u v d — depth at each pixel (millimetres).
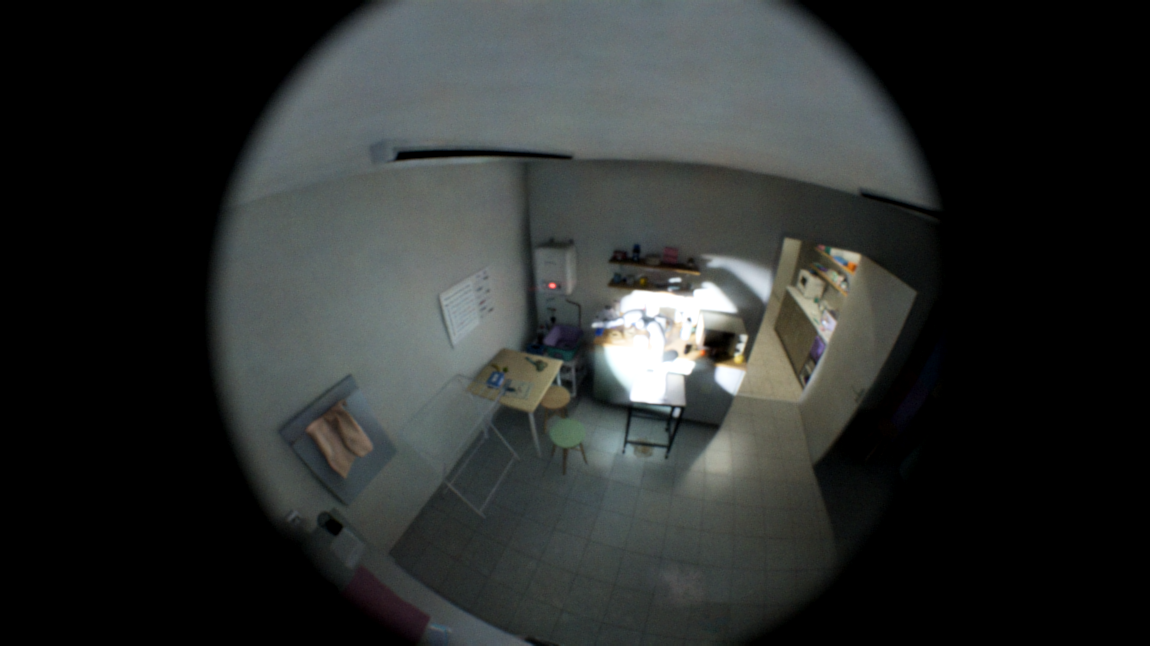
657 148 1106
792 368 3572
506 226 2651
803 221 2095
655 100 340
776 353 3926
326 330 1133
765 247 2343
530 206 2971
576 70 234
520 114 442
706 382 2578
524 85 277
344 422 1189
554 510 2060
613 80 265
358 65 133
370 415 1409
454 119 416
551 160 2656
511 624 1204
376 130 364
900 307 1354
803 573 1266
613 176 2544
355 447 1232
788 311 3998
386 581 821
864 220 1825
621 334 2822
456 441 2326
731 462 2379
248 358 720
